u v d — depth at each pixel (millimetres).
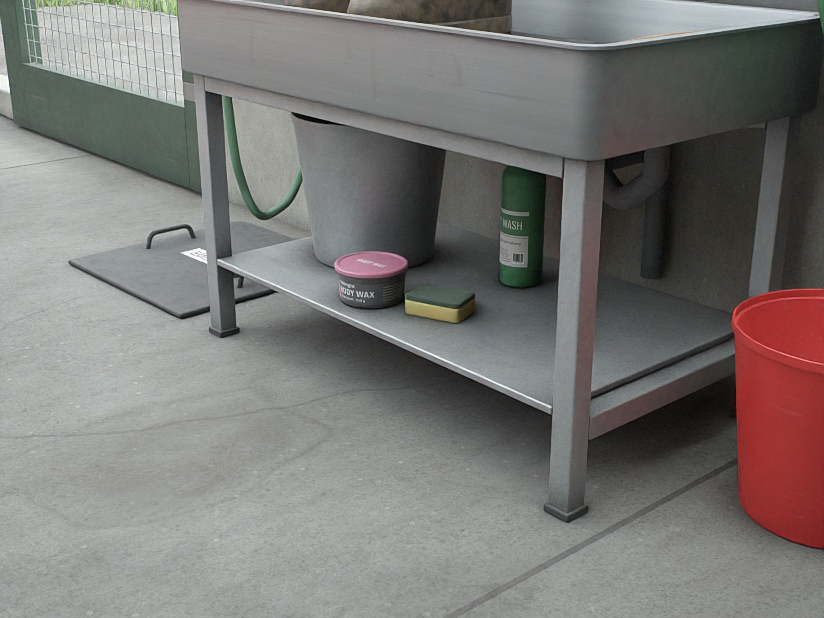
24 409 1766
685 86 1335
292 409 1765
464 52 1362
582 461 1439
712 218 1794
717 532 1428
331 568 1353
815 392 1301
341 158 1832
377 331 1672
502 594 1303
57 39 9993
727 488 1532
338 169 1843
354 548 1394
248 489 1531
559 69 1253
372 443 1657
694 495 1515
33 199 2955
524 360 1564
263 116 2713
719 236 1792
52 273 2388
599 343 1622
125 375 1889
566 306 1361
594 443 1657
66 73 3467
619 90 1256
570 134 1264
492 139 1362
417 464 1597
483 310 1749
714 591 1308
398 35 1447
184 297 2213
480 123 1370
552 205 2054
